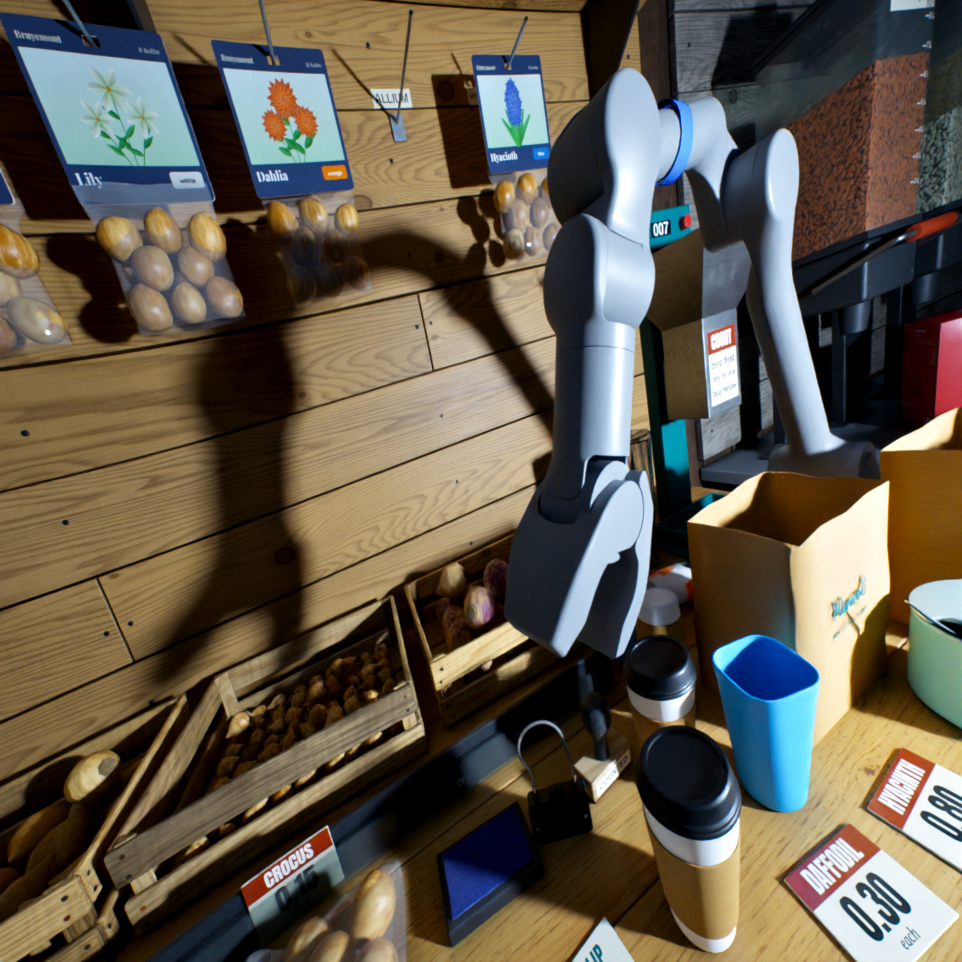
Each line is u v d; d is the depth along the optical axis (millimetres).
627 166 269
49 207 525
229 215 595
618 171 268
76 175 459
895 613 466
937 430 479
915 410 935
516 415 829
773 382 502
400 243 697
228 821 452
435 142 705
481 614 559
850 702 390
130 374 568
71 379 546
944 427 484
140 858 384
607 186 274
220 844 409
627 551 311
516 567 312
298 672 665
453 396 768
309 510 682
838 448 525
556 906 312
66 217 531
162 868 430
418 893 349
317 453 678
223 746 590
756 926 276
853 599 369
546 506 321
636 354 944
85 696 588
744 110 1000
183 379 592
